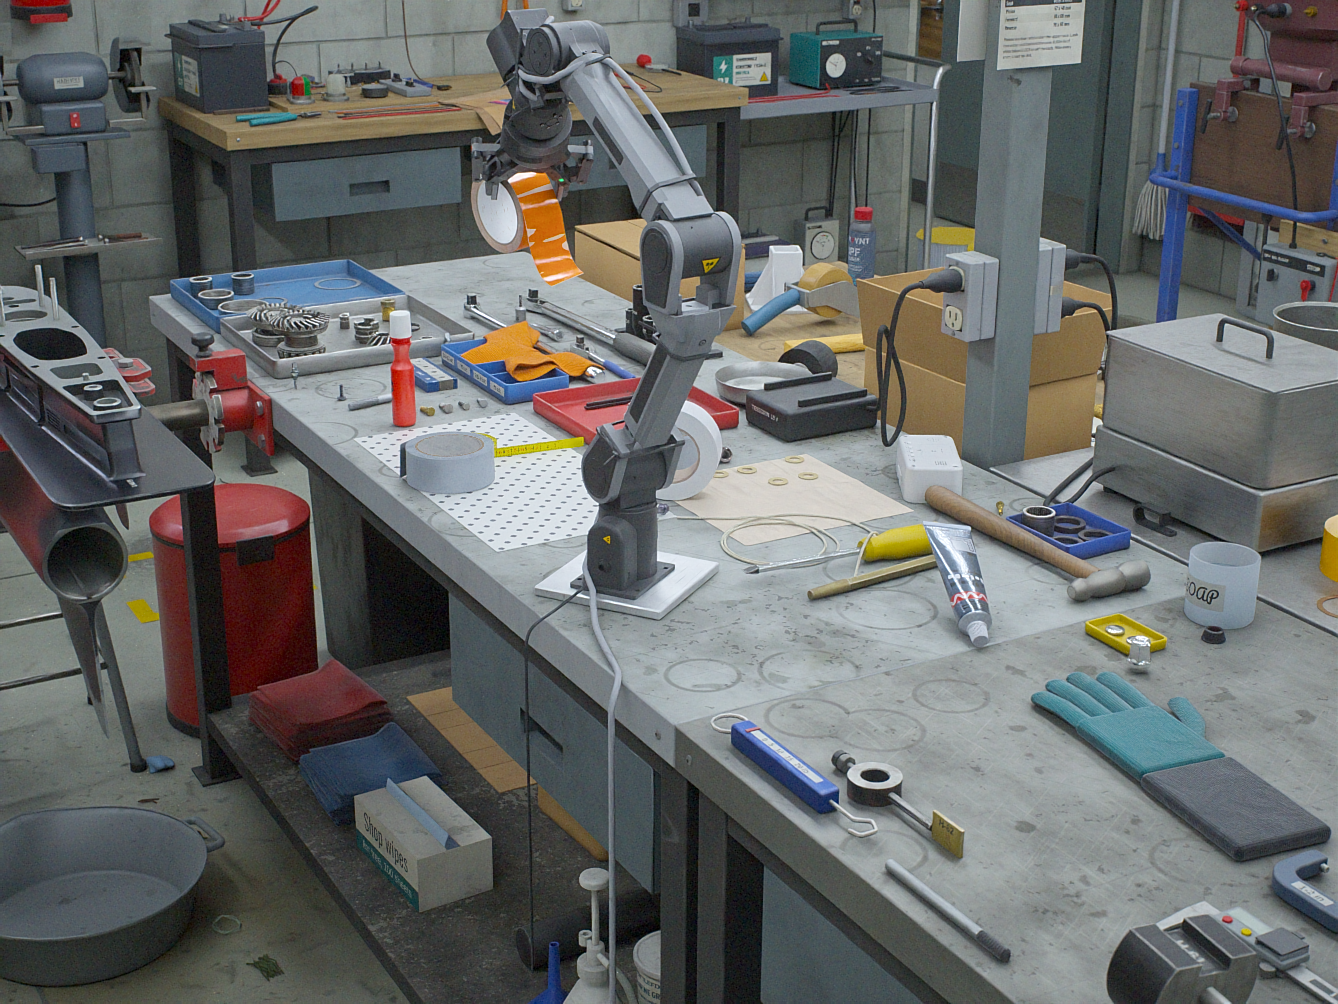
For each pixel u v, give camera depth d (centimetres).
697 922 194.5
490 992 273.1
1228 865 160.7
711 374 289.9
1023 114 238.2
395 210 574.1
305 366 287.4
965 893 156.4
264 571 363.4
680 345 194.4
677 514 235.5
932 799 170.7
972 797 171.1
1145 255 724.0
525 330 300.9
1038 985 144.7
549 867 304.2
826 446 259.5
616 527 207.6
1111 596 212.9
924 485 238.7
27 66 483.0
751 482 245.9
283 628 369.6
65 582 268.1
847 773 175.0
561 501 239.1
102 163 528.2
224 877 327.1
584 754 209.7
